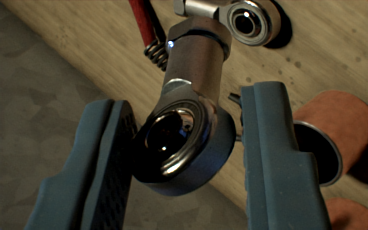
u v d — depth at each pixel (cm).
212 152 13.5
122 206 13.5
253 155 12.4
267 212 10.7
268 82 15.0
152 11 34.5
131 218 35.7
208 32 16.4
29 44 43.7
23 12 44.3
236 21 28.6
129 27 36.6
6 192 34.6
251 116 13.8
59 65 43.0
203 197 38.2
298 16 27.8
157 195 37.4
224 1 29.1
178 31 16.8
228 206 38.2
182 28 16.8
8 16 45.2
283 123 13.4
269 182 11.4
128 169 14.5
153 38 34.2
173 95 15.3
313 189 11.1
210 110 13.9
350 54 26.9
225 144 13.7
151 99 38.7
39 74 41.9
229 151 13.8
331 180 26.5
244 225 37.5
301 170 11.6
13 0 44.5
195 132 13.6
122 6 36.1
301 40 28.4
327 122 25.9
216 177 38.2
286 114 13.7
